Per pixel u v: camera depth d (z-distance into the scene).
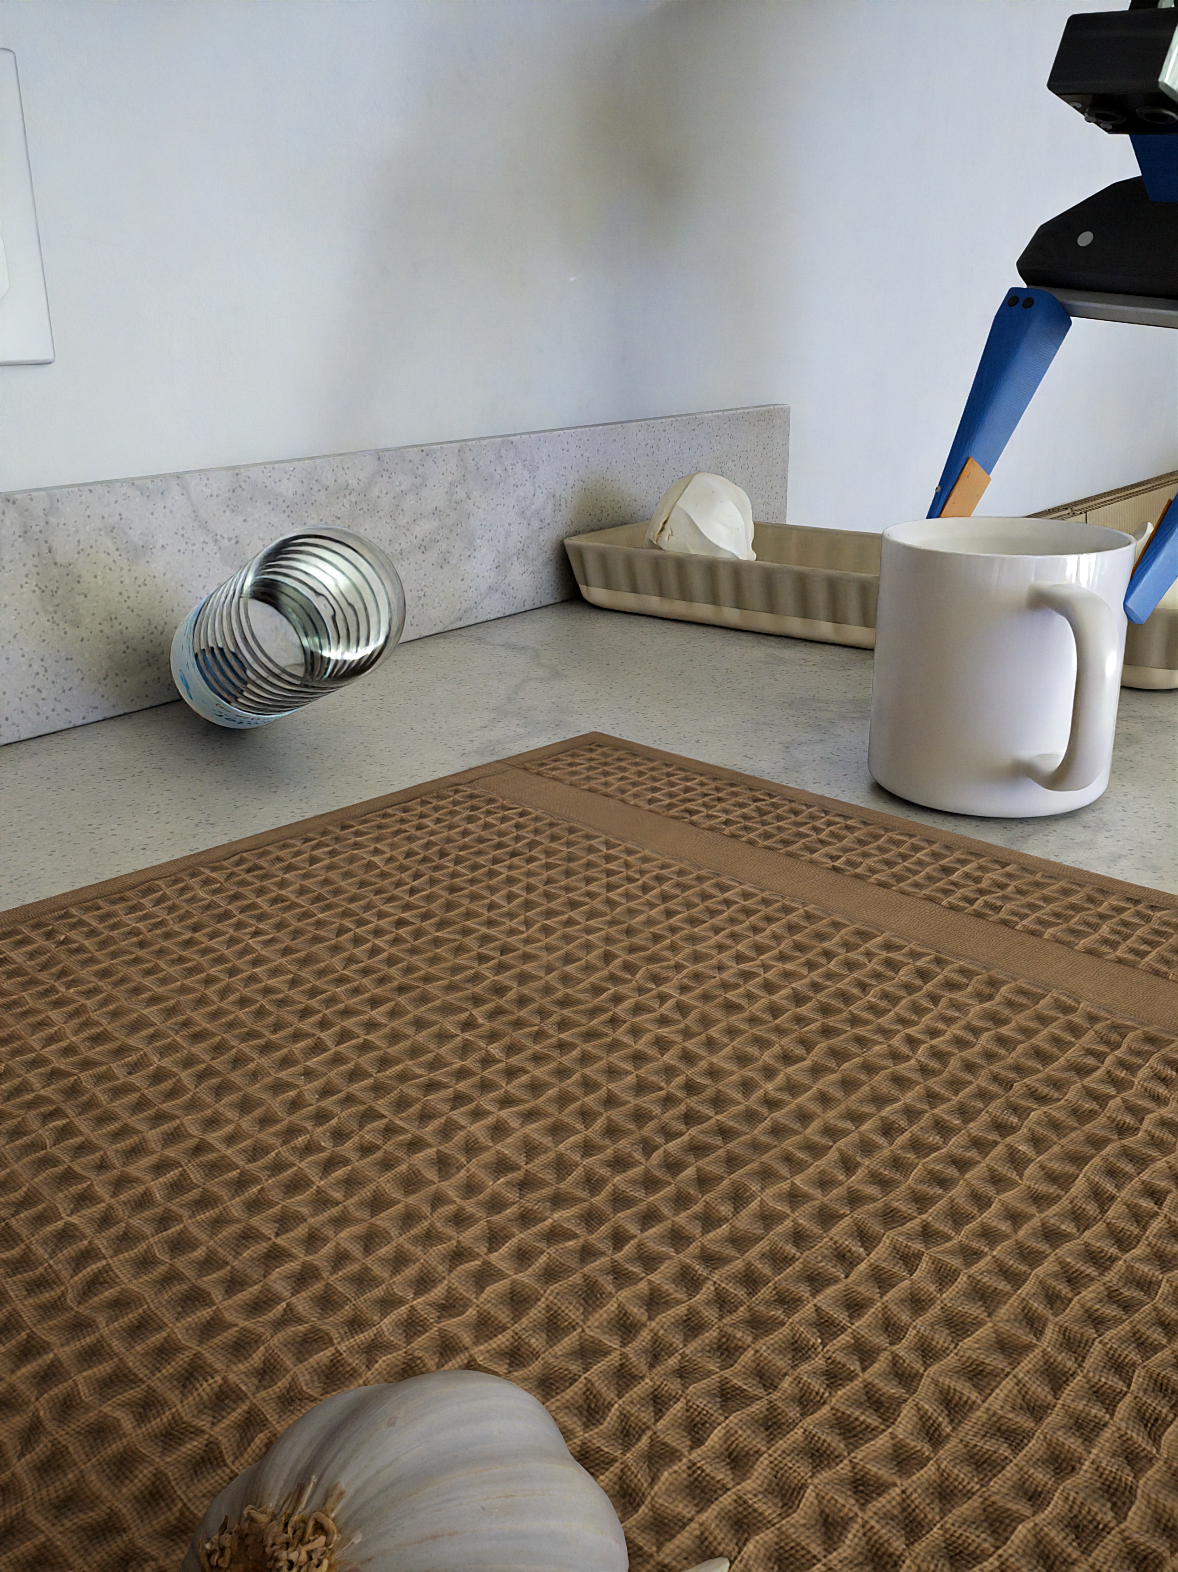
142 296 0.590
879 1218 0.264
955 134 1.117
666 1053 0.323
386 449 0.701
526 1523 0.141
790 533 0.837
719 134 0.877
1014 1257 0.253
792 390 1.004
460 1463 0.144
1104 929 0.382
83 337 0.573
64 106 0.548
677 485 0.764
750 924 0.389
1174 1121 0.293
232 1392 0.223
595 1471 0.207
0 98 0.522
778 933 0.383
